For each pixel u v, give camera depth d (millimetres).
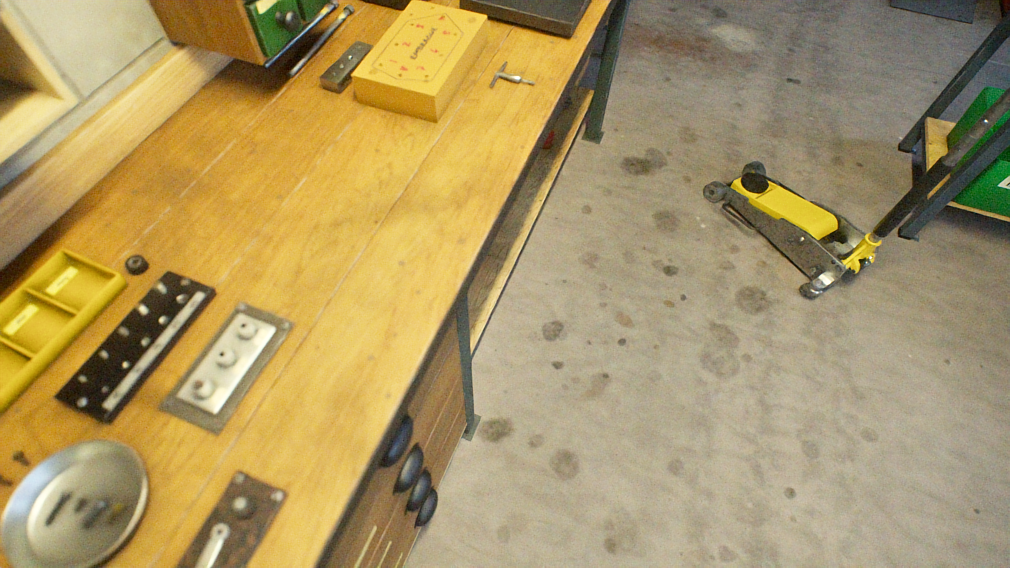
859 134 2322
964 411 1656
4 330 746
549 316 1813
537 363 1719
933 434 1615
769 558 1427
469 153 951
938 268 1946
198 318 765
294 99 1021
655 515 1480
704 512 1487
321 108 1009
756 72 2541
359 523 854
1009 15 1790
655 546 1439
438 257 829
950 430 1623
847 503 1505
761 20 2774
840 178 2179
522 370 1705
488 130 984
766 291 1880
